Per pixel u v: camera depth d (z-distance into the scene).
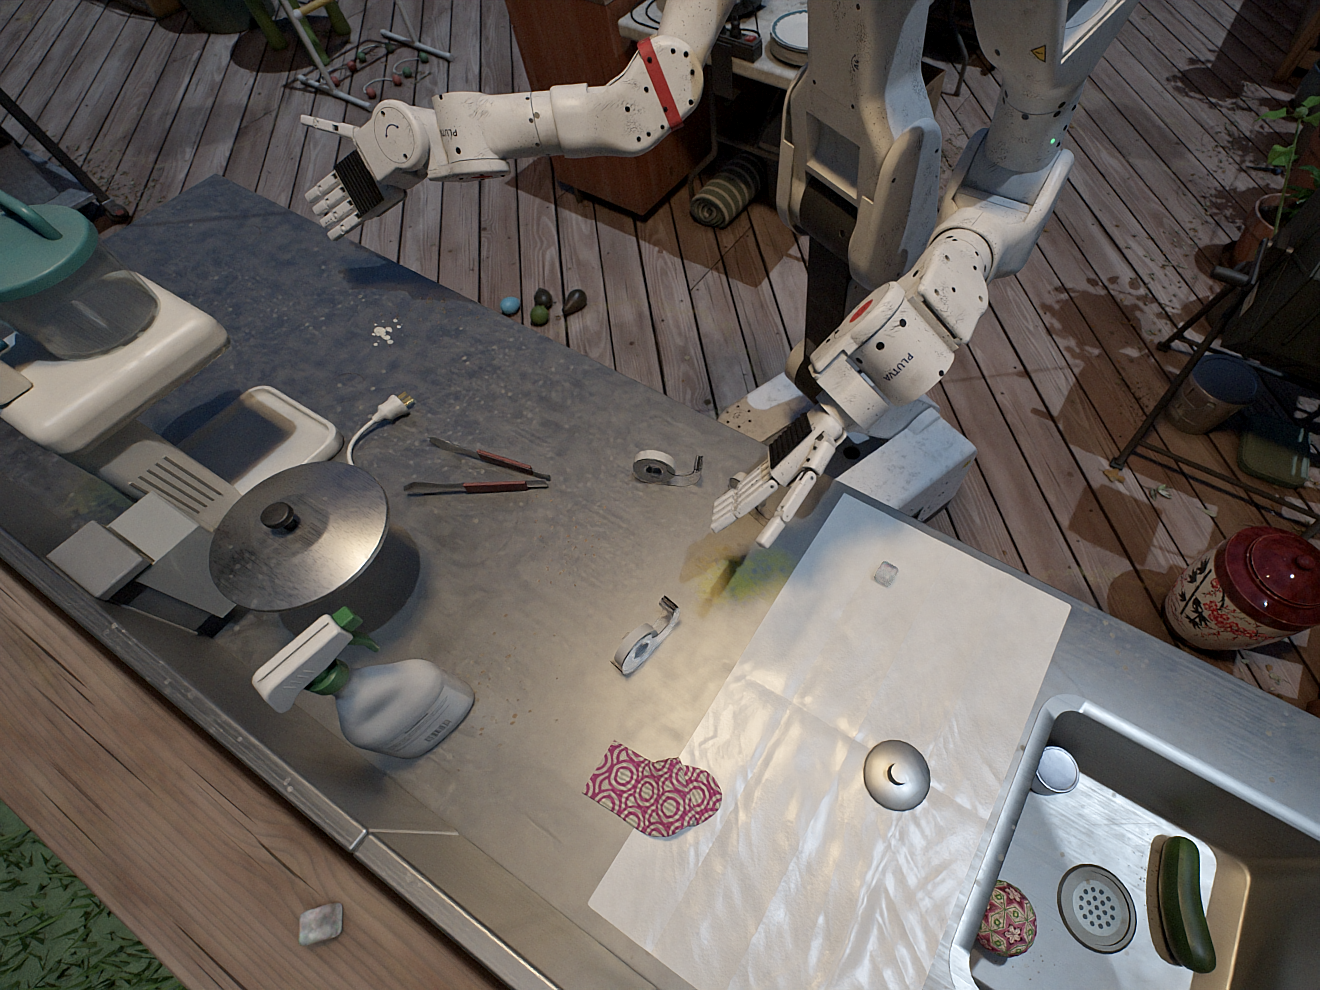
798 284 2.389
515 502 0.884
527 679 0.763
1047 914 0.781
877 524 0.864
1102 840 0.820
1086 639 0.788
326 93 3.030
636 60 0.782
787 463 0.616
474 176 0.859
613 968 0.586
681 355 2.215
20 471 0.909
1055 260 2.454
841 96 0.777
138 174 2.720
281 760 0.545
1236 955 0.759
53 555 0.652
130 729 0.629
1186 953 0.727
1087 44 0.580
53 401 0.639
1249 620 1.438
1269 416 2.044
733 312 2.317
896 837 0.678
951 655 0.776
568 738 0.730
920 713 0.742
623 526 0.865
